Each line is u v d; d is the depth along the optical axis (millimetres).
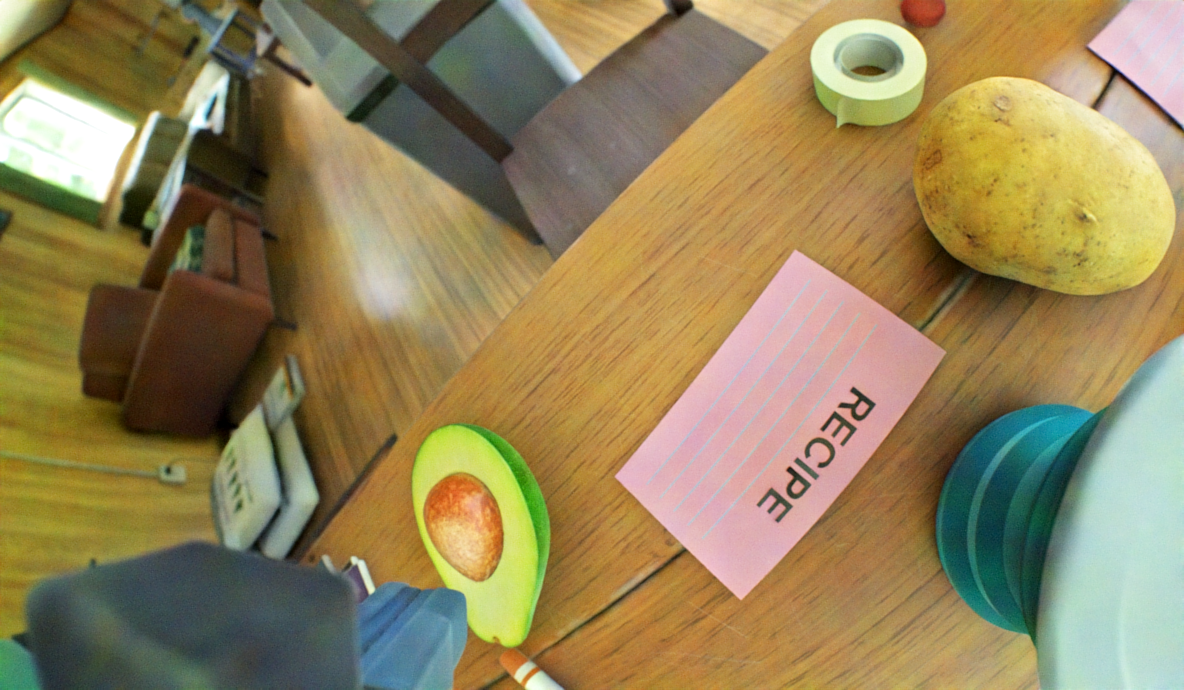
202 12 2728
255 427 1381
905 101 172
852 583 155
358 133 1932
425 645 74
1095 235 96
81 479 1098
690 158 229
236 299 1458
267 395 1707
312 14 577
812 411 175
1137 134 126
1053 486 70
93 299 1353
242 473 1312
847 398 170
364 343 1497
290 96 2723
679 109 587
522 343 248
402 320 1427
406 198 1582
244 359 1617
